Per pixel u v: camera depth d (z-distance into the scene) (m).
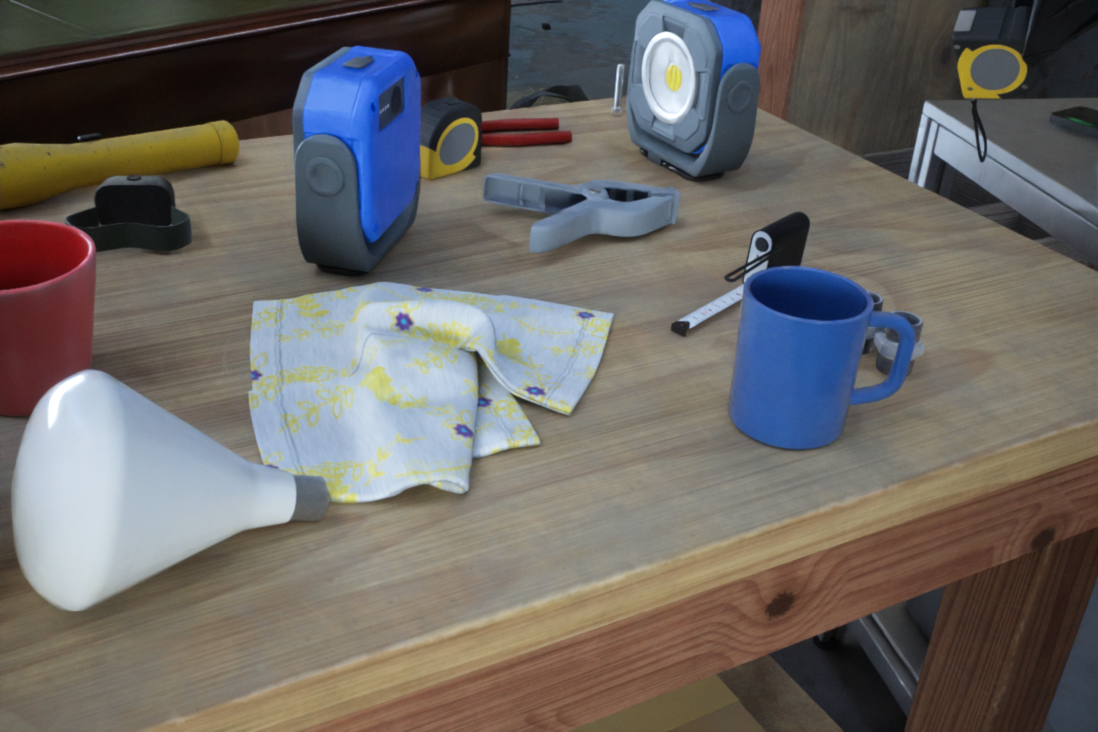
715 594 0.729
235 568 0.644
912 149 3.194
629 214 1.035
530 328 0.889
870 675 1.827
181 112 1.953
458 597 0.634
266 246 1.001
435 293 0.930
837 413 0.769
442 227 1.057
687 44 1.137
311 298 0.908
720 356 0.882
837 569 0.782
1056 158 1.305
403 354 0.784
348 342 0.849
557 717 0.708
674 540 0.688
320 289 0.938
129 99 1.874
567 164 1.214
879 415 0.822
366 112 0.882
